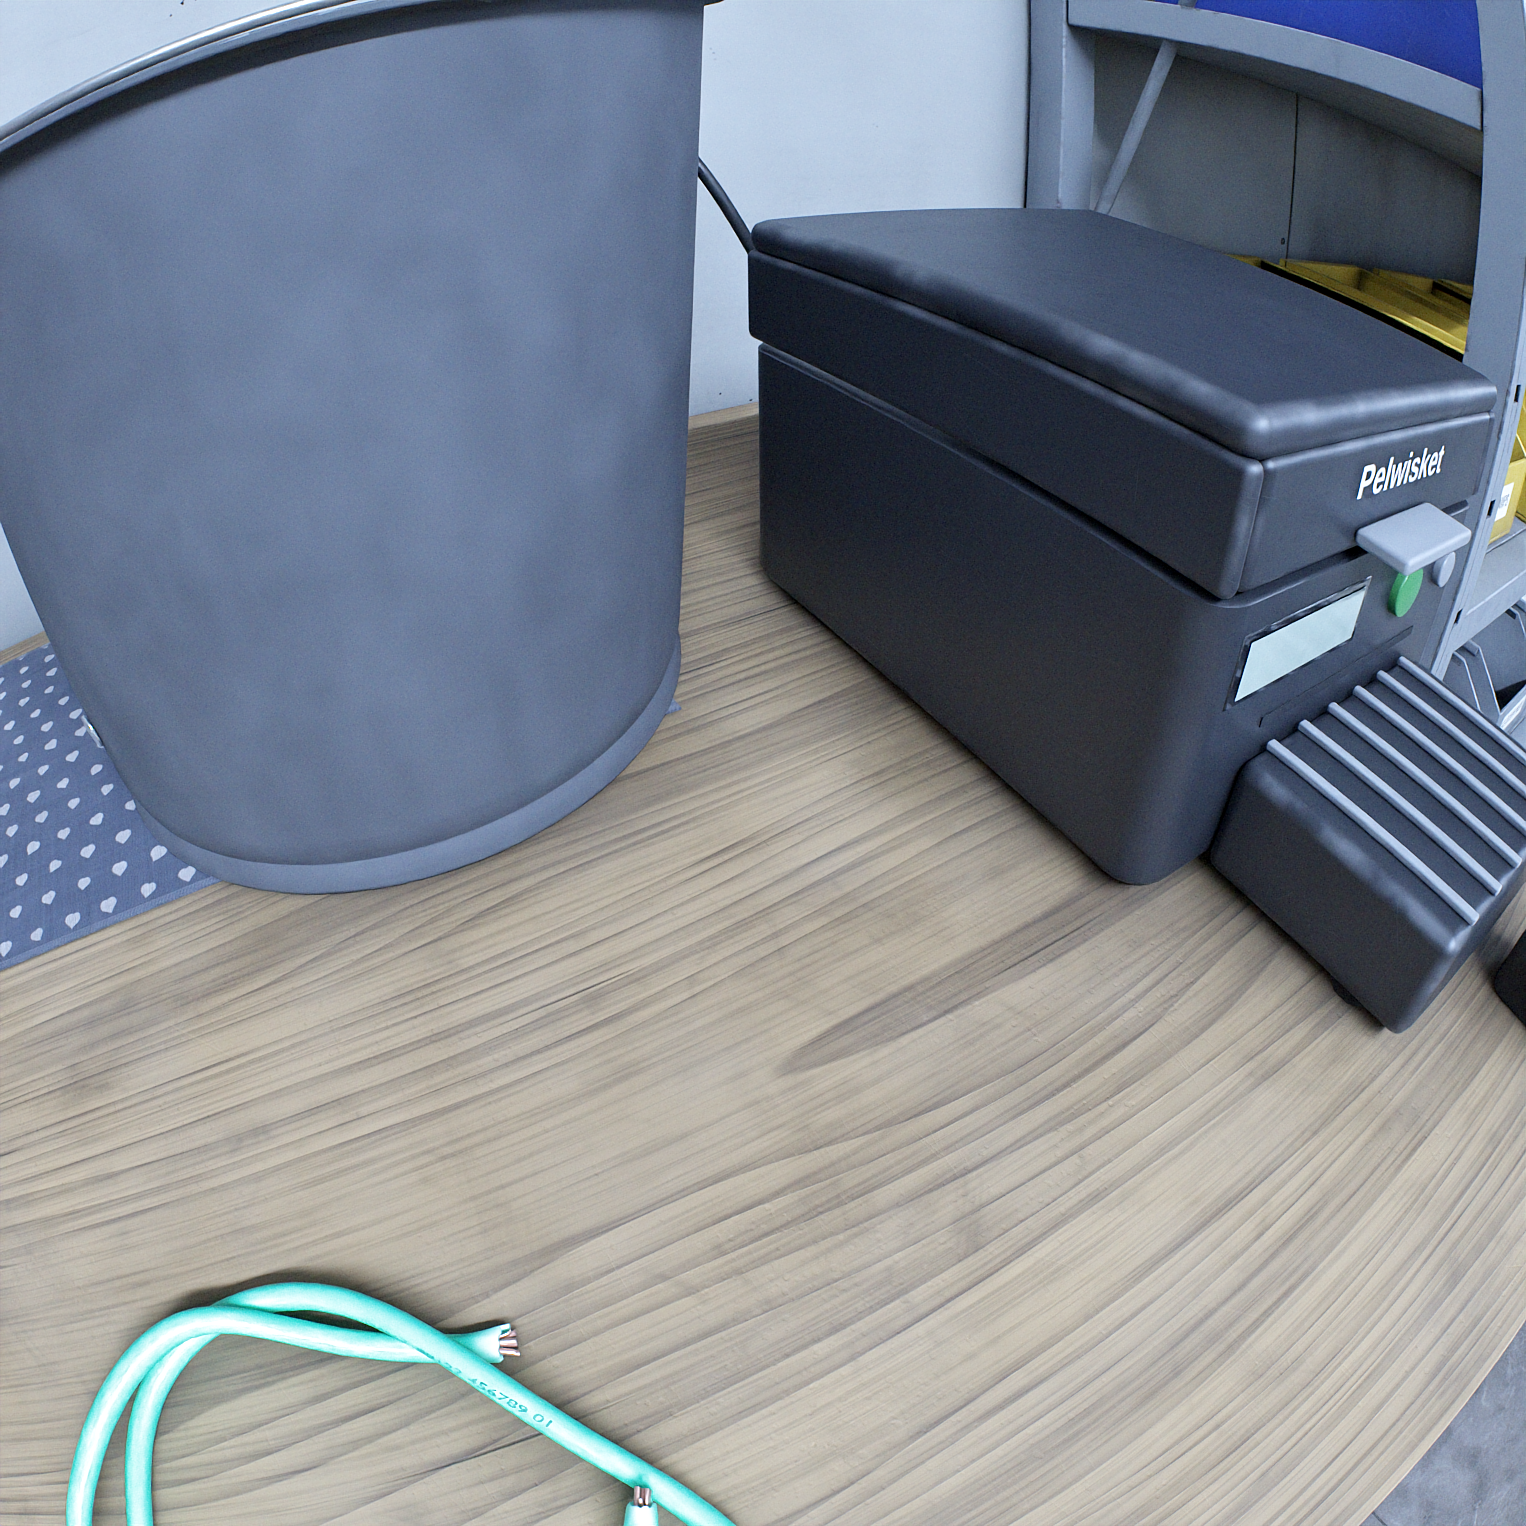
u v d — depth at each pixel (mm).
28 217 153
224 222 171
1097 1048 276
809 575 421
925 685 374
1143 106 526
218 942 305
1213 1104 257
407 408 224
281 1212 232
